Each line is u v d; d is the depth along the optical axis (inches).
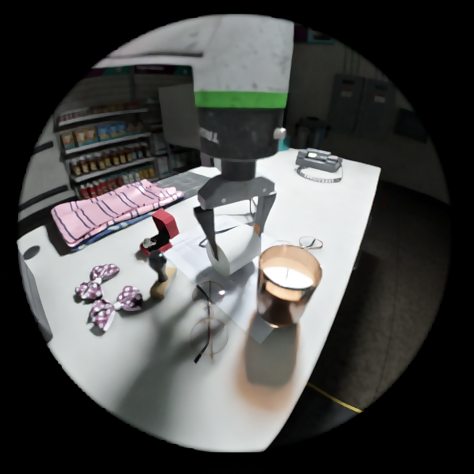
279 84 6.53
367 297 54.22
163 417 6.96
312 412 31.45
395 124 106.96
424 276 60.10
